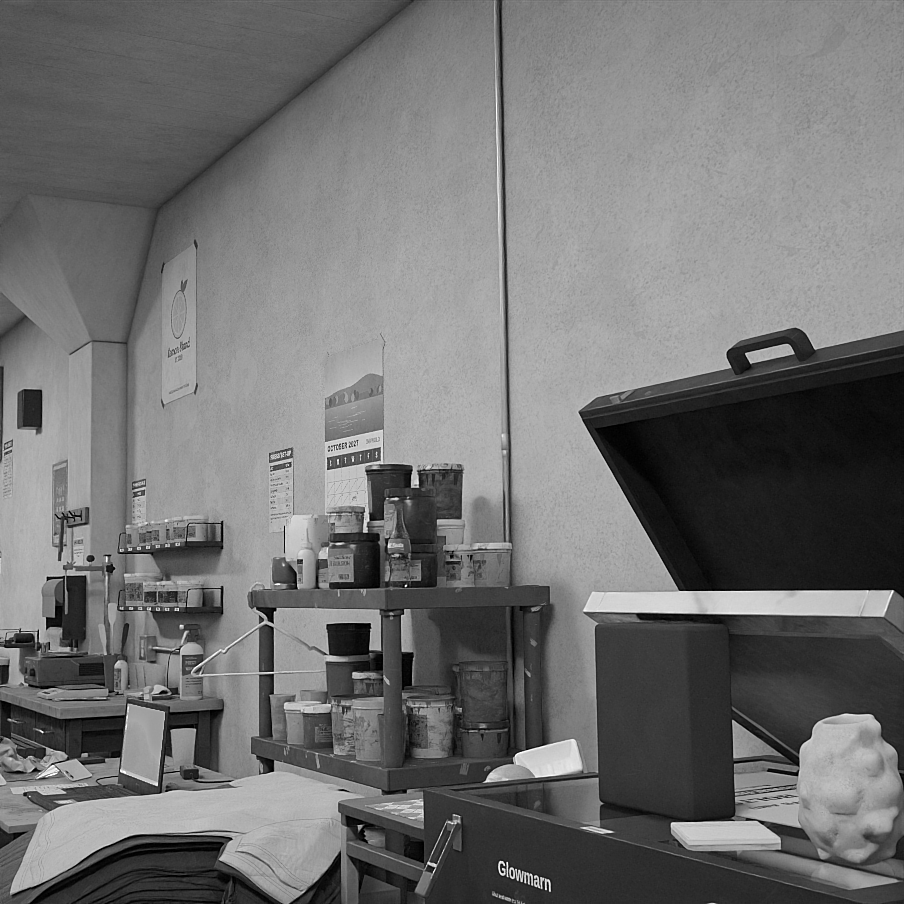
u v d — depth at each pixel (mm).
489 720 3076
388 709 2936
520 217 3401
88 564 6271
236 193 5197
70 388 6678
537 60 3356
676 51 2878
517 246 3409
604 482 3053
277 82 4573
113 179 5623
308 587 3344
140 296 6267
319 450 4434
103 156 5323
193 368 5567
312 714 3304
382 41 4125
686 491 2280
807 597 1710
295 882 2452
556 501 3218
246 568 4973
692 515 2305
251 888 2462
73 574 6506
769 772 2245
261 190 4968
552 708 3204
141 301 6250
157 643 5870
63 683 5828
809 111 2527
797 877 1442
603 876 1697
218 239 5359
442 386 3724
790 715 2071
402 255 3961
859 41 2424
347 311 4281
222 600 5172
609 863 1687
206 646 5323
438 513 3306
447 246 3726
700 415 2141
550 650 3219
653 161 2935
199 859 2486
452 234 3704
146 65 4405
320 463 4424
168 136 5100
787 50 2584
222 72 4476
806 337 1871
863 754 1498
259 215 4977
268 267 4882
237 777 4983
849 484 1973
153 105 4771
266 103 4769
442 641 3677
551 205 3279
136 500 6207
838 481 1987
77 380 6563
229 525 5143
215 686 5219
